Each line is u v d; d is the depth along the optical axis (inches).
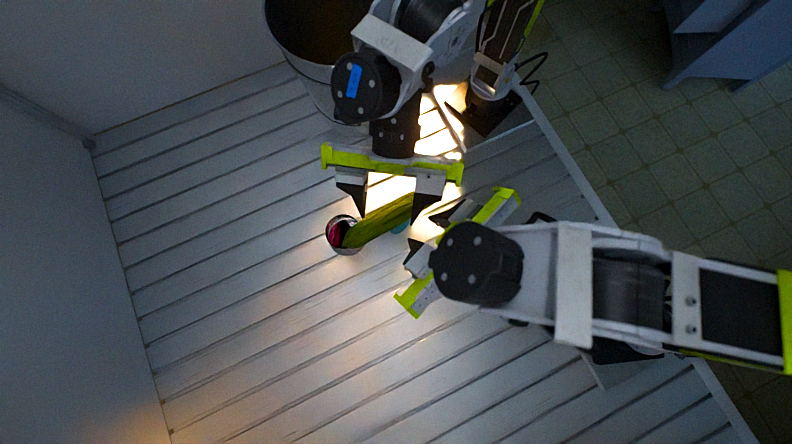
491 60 23.19
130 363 24.01
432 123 30.80
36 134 25.13
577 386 25.43
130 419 22.08
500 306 9.33
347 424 24.69
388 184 29.31
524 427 24.81
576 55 72.06
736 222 63.17
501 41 21.58
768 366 7.85
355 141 30.32
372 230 16.57
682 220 63.19
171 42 25.86
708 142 67.22
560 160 29.99
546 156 30.08
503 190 14.45
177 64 27.73
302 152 29.99
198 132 30.40
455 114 30.31
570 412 24.99
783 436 54.38
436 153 30.07
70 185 26.05
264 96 31.36
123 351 23.90
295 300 26.83
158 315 26.47
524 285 8.89
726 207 63.89
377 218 16.81
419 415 24.87
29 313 19.07
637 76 70.88
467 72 31.40
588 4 75.41
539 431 24.67
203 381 25.76
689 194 64.48
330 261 28.09
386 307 26.75
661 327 7.69
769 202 64.20
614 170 65.58
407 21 11.91
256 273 27.34
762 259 61.48
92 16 21.98
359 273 27.45
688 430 24.76
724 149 66.87
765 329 8.13
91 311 22.89
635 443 24.54
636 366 25.20
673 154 66.51
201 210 29.10
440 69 32.23
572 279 7.65
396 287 27.61
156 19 23.89
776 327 8.17
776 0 49.37
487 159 30.37
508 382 25.47
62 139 27.39
